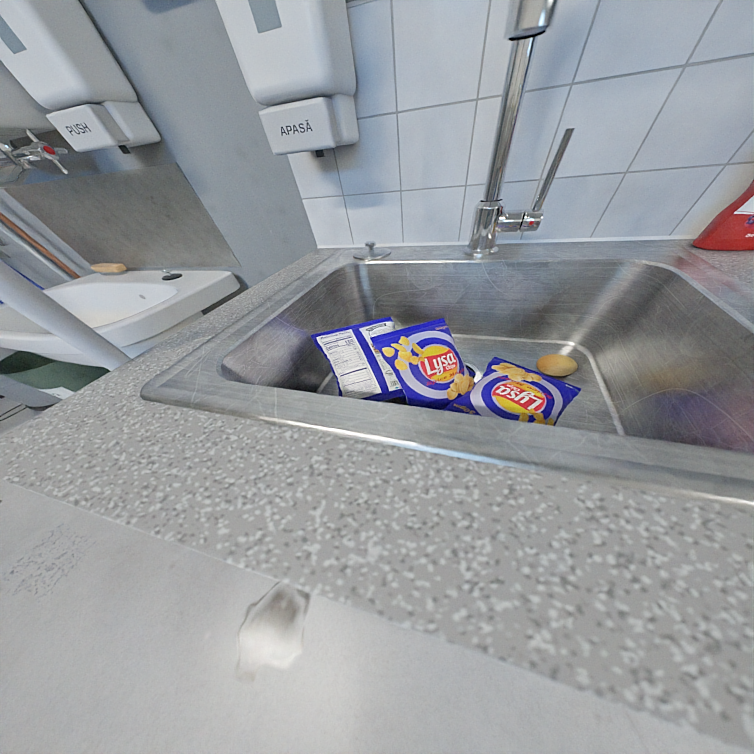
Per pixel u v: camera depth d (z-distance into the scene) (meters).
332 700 0.588
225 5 0.251
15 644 0.713
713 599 0.097
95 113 0.362
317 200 0.461
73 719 0.602
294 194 0.468
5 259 0.863
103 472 0.165
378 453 0.157
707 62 0.260
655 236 0.390
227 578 0.782
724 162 0.313
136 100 0.397
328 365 0.449
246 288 0.706
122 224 0.617
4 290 0.179
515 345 0.470
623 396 0.334
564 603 0.100
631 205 0.366
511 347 0.467
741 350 0.215
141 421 0.197
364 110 0.349
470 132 0.343
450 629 0.097
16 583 0.825
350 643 0.654
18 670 0.673
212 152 0.442
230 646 0.670
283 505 0.138
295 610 0.711
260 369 0.304
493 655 0.091
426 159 0.377
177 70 0.364
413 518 0.128
